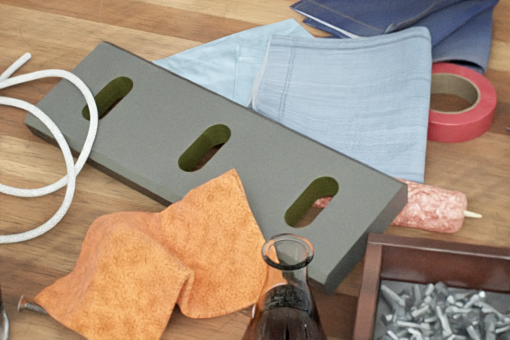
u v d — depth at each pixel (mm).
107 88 1158
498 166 1130
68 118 1139
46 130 1139
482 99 1165
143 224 1034
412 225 1066
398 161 1111
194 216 1040
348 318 1006
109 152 1107
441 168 1129
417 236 1069
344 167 1051
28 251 1062
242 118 1102
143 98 1137
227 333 997
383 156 1117
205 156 1143
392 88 1159
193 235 1040
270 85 1178
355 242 1006
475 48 1222
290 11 1297
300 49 1217
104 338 979
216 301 1013
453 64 1229
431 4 1276
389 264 1009
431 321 981
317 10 1288
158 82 1145
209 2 1310
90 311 984
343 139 1133
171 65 1226
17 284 1035
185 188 1068
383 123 1137
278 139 1081
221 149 1086
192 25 1282
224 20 1288
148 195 1094
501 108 1186
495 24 1279
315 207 1095
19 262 1053
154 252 986
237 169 1070
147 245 990
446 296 999
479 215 1061
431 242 999
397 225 1073
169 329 1000
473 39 1234
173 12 1298
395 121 1134
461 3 1277
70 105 1148
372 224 1015
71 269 1047
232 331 998
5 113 1188
